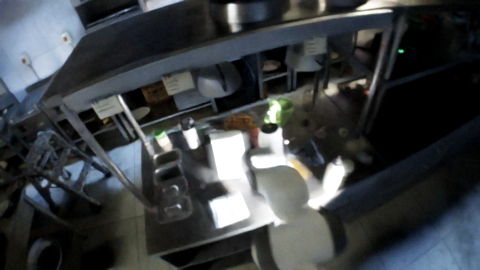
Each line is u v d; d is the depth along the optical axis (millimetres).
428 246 1315
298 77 2953
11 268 925
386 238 1459
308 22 555
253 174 654
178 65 549
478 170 1571
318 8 611
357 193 1082
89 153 2603
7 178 2343
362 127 1061
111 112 603
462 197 1467
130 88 574
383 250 1406
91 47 702
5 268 853
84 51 692
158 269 1599
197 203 1028
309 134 1197
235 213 961
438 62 911
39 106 2030
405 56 836
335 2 606
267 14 572
